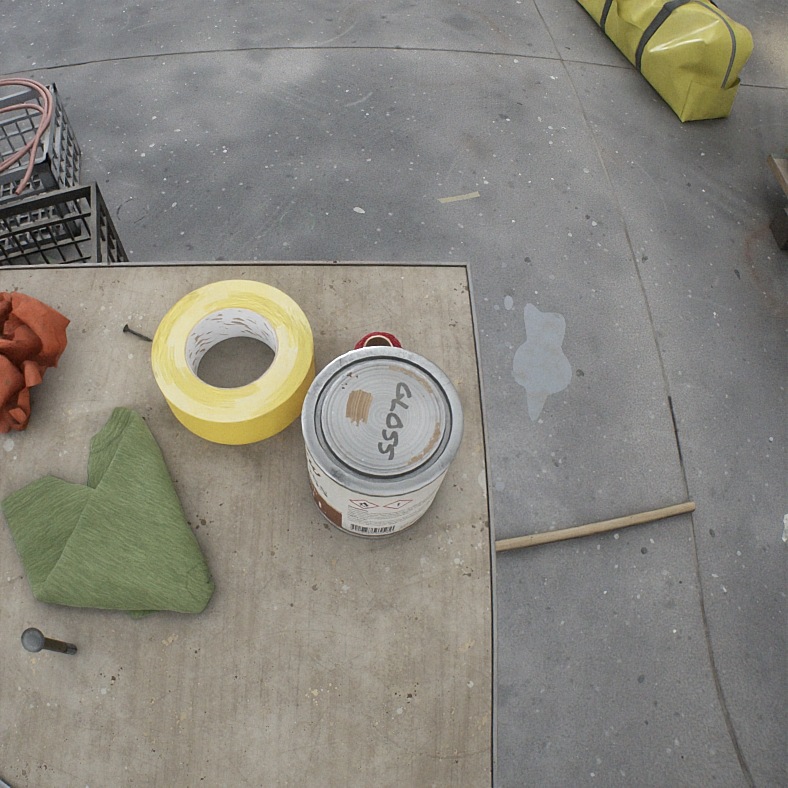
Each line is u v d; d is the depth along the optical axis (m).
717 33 1.586
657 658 1.037
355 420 0.426
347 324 0.613
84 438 0.565
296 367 0.537
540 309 1.482
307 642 0.464
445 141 1.791
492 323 1.469
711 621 1.060
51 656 0.460
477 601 0.471
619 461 1.269
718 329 1.418
